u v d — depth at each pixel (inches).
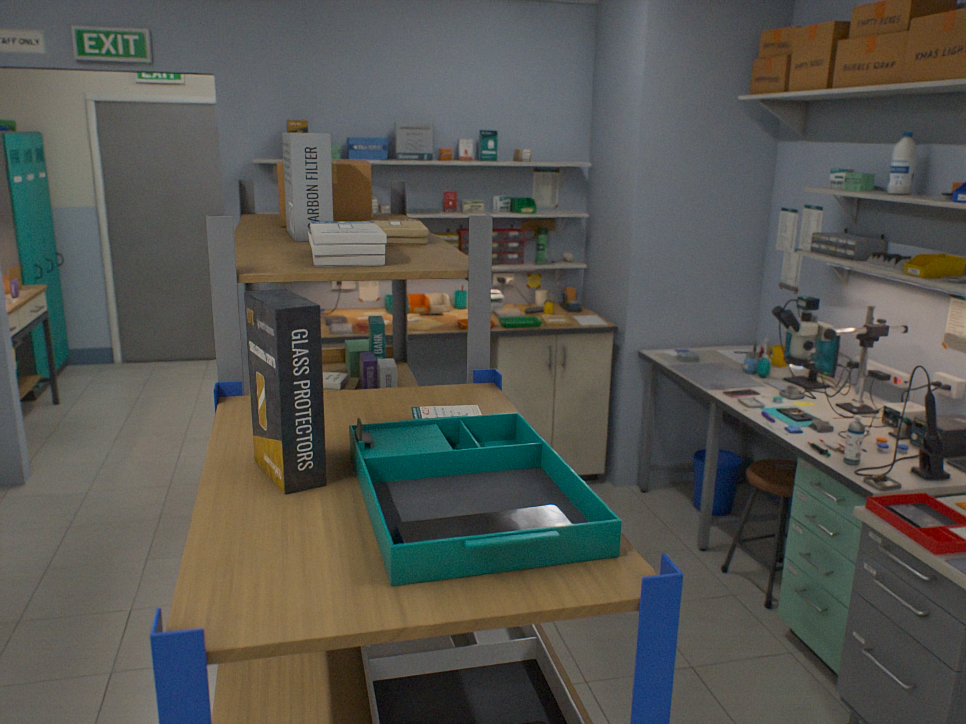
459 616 24.32
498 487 32.92
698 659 117.43
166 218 251.32
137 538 149.00
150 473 177.19
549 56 172.72
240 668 36.64
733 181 162.26
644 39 150.82
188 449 190.91
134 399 225.42
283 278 44.93
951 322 121.80
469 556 26.32
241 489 32.64
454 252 54.32
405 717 33.54
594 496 29.45
